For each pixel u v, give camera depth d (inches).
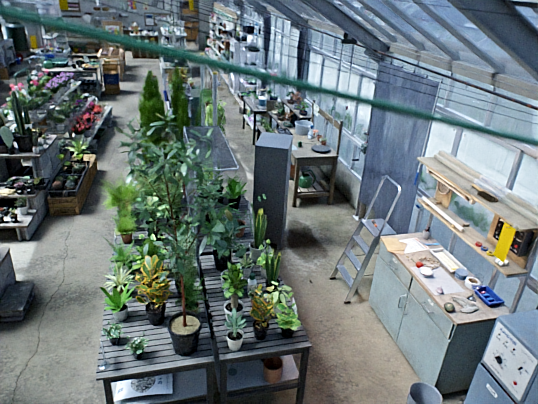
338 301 182.10
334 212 251.40
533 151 132.69
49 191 225.51
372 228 176.11
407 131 185.92
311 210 252.21
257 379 129.50
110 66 448.64
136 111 410.09
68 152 275.23
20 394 135.61
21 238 210.02
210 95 223.90
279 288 134.42
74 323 163.60
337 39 246.45
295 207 254.54
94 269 193.32
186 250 99.36
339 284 192.26
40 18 23.19
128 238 162.39
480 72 149.17
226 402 125.09
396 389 144.12
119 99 444.56
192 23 841.17
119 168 291.84
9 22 597.65
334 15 193.11
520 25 85.24
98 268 194.12
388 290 162.16
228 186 198.04
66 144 273.45
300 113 287.98
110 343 119.82
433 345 136.79
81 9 682.24
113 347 118.61
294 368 133.81
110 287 132.53
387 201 203.58
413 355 148.15
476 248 132.55
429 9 127.98
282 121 305.65
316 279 194.68
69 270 191.83
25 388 137.61
